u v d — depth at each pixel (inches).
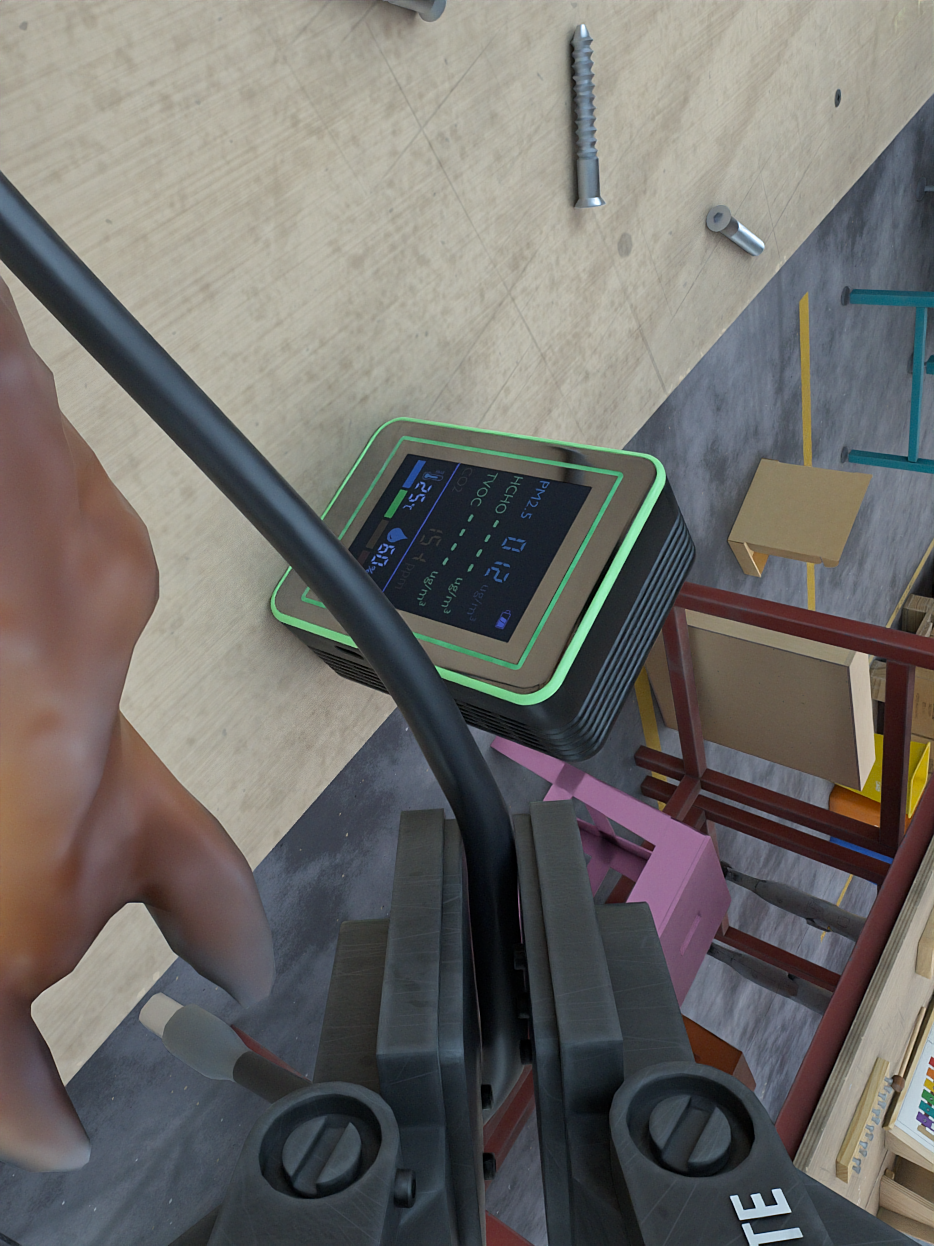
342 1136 2.98
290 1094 3.13
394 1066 3.14
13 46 6.84
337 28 8.95
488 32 10.51
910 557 167.22
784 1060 184.93
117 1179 54.54
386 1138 2.94
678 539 9.13
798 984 113.19
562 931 3.61
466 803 4.17
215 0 7.94
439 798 70.78
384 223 9.99
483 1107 4.35
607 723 8.94
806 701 82.39
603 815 75.38
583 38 11.48
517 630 8.40
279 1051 63.20
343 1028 3.67
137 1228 56.76
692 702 85.73
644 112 13.24
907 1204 69.69
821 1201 2.87
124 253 7.85
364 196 9.69
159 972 10.04
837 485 98.12
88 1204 53.27
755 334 94.67
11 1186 48.88
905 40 20.16
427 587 9.10
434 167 10.36
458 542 9.22
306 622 9.52
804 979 105.68
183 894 2.03
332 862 62.80
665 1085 3.09
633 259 13.92
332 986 3.89
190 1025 7.10
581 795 69.84
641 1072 3.09
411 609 9.04
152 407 3.78
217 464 3.83
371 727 11.80
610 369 14.15
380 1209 2.72
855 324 116.59
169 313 8.30
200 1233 2.94
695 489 92.46
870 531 143.62
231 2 8.06
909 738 73.82
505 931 4.36
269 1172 2.96
